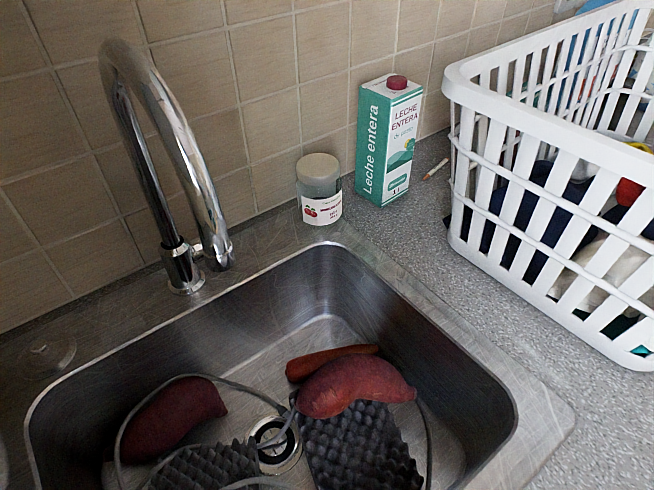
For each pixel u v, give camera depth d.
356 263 0.657
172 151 0.289
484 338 0.538
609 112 0.841
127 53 0.297
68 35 0.421
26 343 0.540
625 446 0.445
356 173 0.734
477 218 0.573
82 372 0.518
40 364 0.509
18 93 0.422
